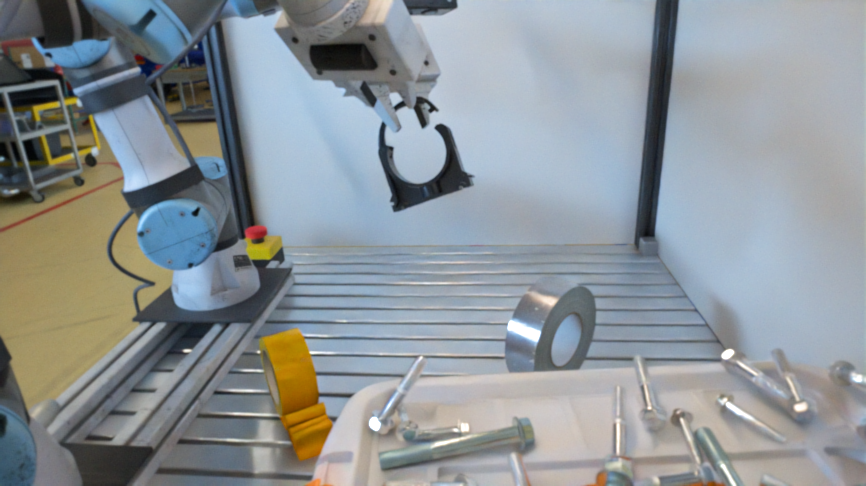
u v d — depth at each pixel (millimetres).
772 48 614
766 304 634
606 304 879
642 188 1036
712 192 787
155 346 787
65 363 2505
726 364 362
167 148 668
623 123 1021
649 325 822
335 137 1082
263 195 1141
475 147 1063
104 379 677
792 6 572
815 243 537
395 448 316
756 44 651
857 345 475
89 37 408
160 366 773
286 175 1121
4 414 323
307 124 1078
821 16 522
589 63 989
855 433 323
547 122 1033
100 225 4356
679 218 925
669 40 935
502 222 1113
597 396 366
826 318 520
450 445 315
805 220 554
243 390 713
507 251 1098
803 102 555
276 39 1025
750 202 672
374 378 724
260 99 1069
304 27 432
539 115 1030
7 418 321
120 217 4526
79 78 606
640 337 784
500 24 979
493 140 1055
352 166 1101
